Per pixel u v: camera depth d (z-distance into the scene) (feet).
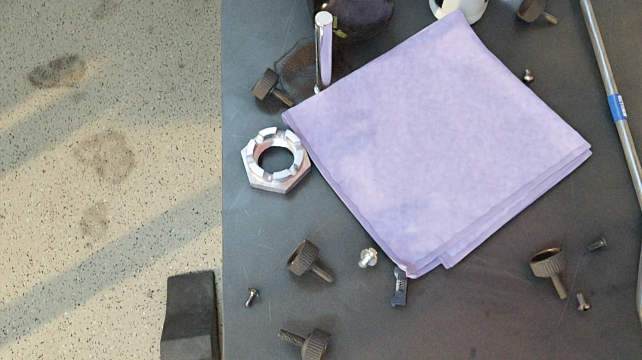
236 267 1.404
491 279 1.391
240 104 1.577
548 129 1.521
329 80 1.520
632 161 1.480
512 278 1.391
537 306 1.366
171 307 4.214
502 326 1.348
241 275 1.396
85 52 5.207
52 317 4.307
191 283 4.337
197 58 5.179
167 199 4.663
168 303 4.240
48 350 4.216
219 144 4.851
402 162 1.489
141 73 5.120
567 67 1.620
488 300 1.371
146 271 4.438
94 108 4.986
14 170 4.765
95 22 5.333
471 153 1.499
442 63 1.604
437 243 1.406
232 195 1.475
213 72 5.122
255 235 1.435
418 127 1.529
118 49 5.218
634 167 1.474
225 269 1.402
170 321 4.095
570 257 1.411
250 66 1.624
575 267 1.401
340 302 1.371
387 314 1.360
